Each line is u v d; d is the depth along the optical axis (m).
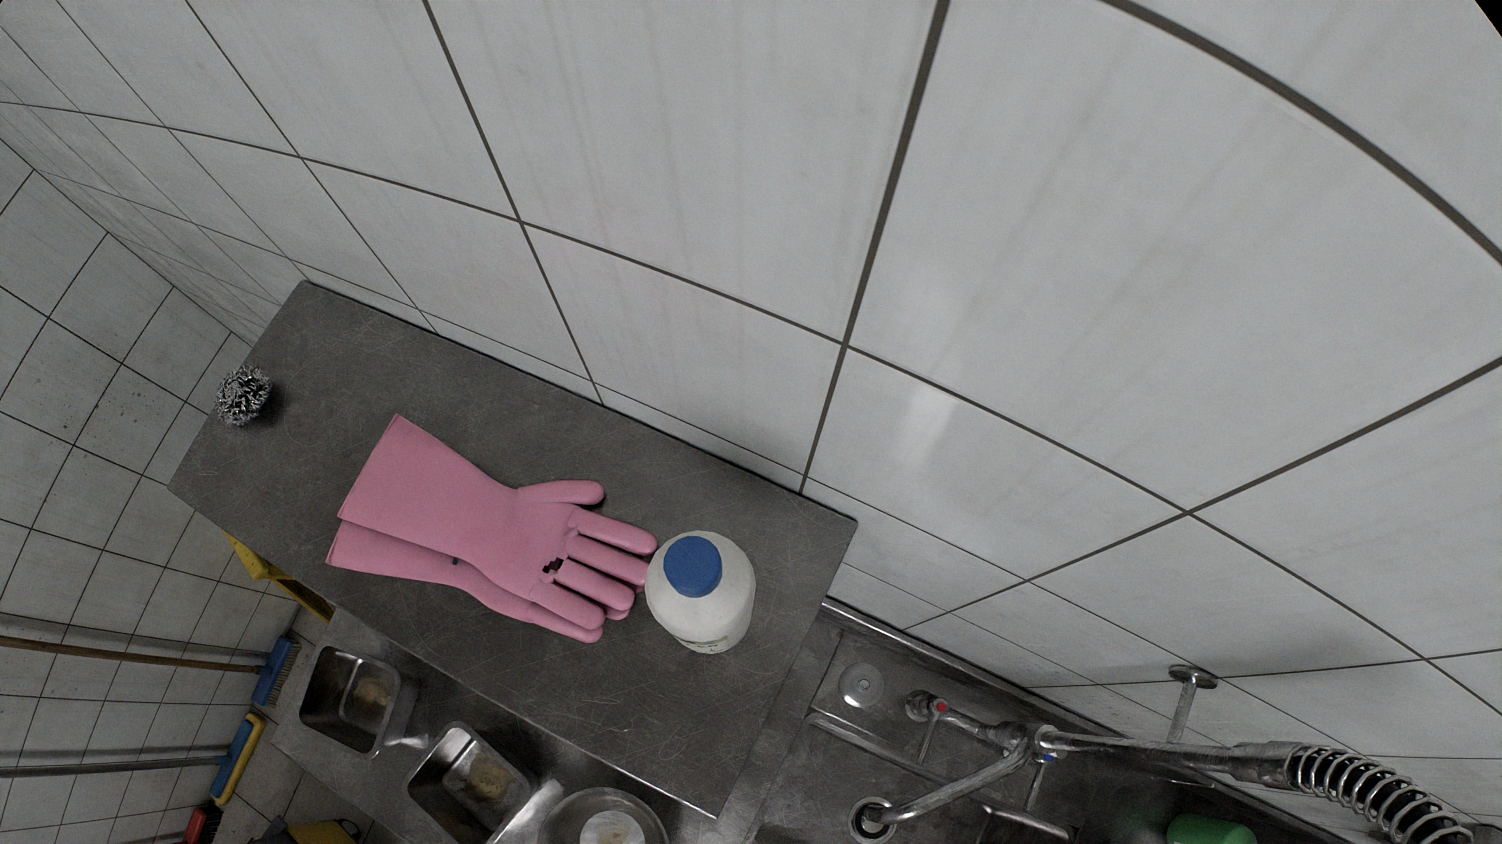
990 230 0.199
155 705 1.397
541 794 0.934
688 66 0.187
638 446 0.552
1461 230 0.101
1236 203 0.140
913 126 0.174
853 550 0.632
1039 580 0.470
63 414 0.904
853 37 0.153
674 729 0.497
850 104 0.177
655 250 0.303
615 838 0.915
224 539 1.464
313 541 0.532
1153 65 0.119
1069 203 0.172
